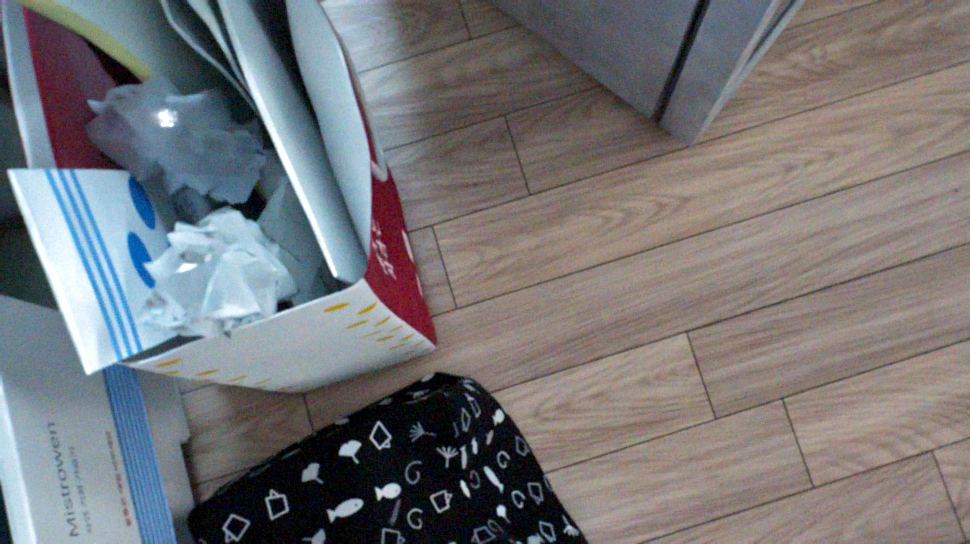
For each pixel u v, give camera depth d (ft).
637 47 2.671
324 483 2.577
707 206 3.062
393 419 2.636
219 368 1.940
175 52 1.946
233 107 2.323
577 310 3.011
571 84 3.141
